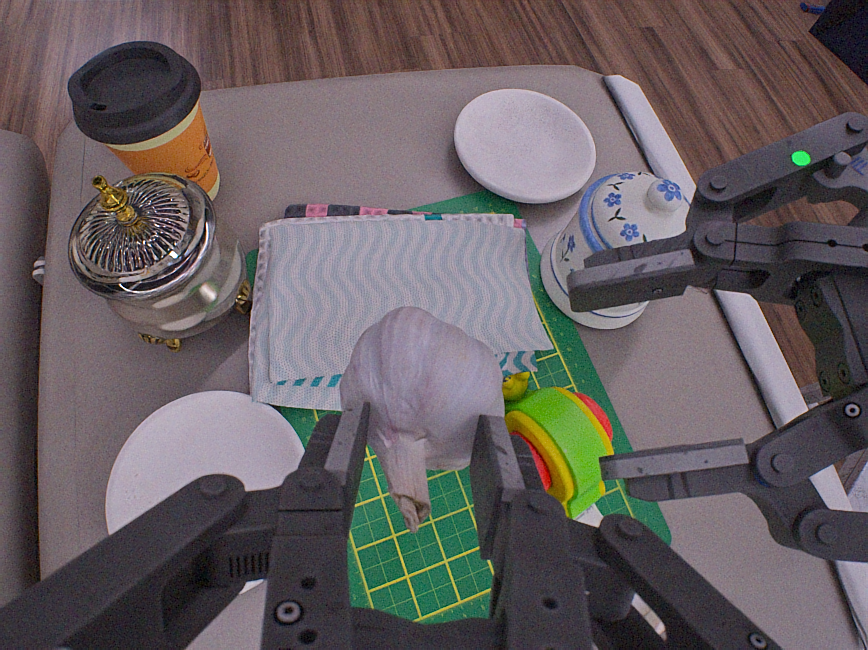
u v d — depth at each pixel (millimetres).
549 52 1383
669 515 315
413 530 118
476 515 127
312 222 346
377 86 439
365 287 327
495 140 416
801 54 1534
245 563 91
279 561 71
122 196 228
